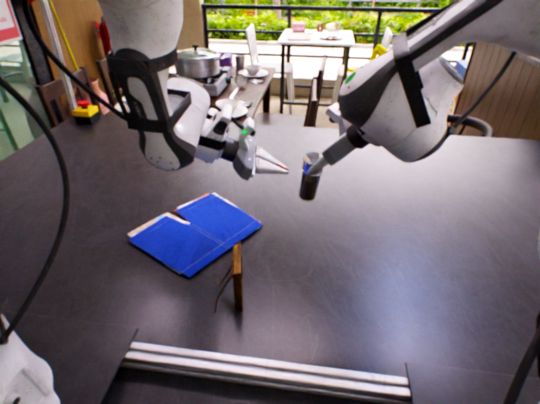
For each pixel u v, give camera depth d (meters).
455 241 0.888
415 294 0.751
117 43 0.503
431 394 0.544
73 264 0.820
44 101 1.899
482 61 2.375
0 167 1.187
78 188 1.083
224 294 0.749
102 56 3.388
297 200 1.033
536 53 0.456
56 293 0.750
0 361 0.464
